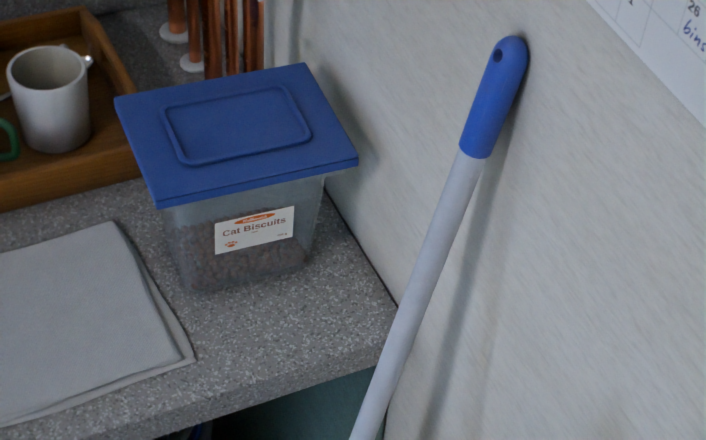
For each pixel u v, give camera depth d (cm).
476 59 93.7
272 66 140.1
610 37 76.4
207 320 121.0
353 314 123.5
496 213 98.2
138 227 128.4
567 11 80.0
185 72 146.2
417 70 104.1
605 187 82.0
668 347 80.7
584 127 82.3
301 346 120.0
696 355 77.9
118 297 120.8
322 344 120.5
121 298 120.8
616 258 83.4
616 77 77.1
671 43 70.5
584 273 88.0
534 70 86.1
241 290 124.1
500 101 87.6
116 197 131.0
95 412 112.3
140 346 117.0
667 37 70.7
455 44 96.2
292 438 174.3
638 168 77.8
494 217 98.8
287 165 111.7
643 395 85.4
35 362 114.7
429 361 121.6
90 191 131.2
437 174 106.6
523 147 90.9
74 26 146.1
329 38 120.9
